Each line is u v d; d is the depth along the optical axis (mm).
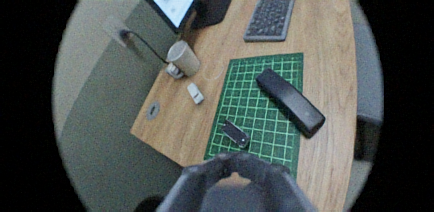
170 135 465
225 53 510
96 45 485
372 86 454
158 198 578
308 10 421
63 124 419
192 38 658
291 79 353
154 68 702
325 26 370
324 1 406
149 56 672
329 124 275
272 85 330
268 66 401
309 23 399
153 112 554
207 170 108
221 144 367
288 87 308
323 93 305
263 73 361
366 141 725
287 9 439
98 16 472
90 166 507
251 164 114
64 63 403
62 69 400
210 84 479
